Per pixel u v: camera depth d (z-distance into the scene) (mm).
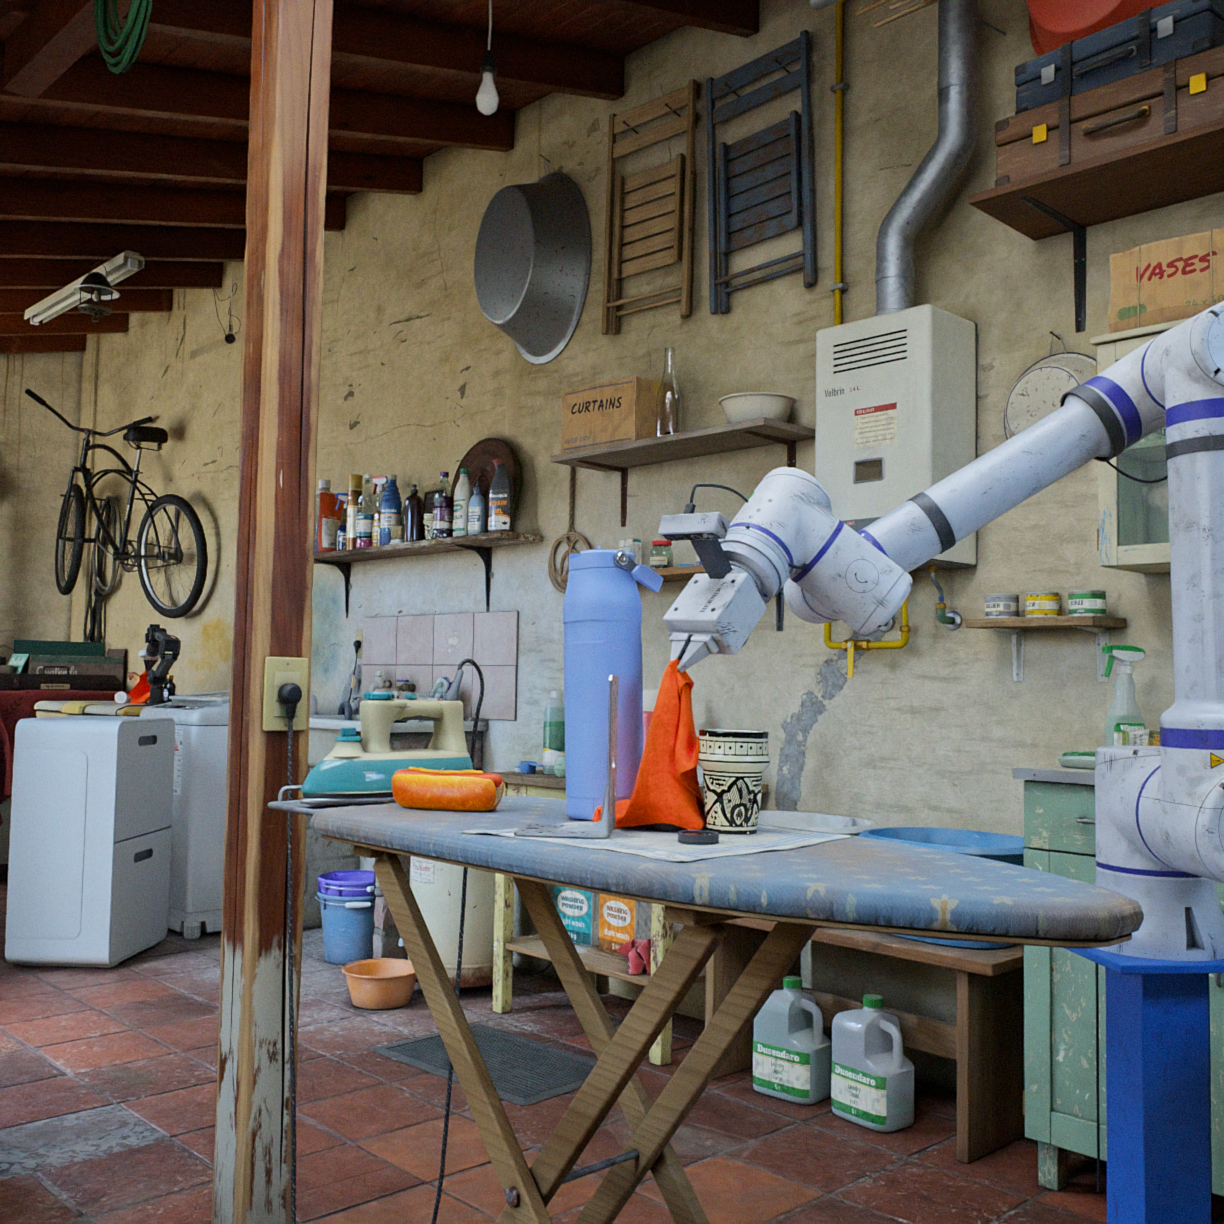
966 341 3230
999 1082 2814
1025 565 3141
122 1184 2532
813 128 3716
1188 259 2660
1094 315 3044
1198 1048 1728
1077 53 2805
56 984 4140
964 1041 2734
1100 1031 2501
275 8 2038
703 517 1456
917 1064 3287
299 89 2047
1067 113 2782
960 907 995
